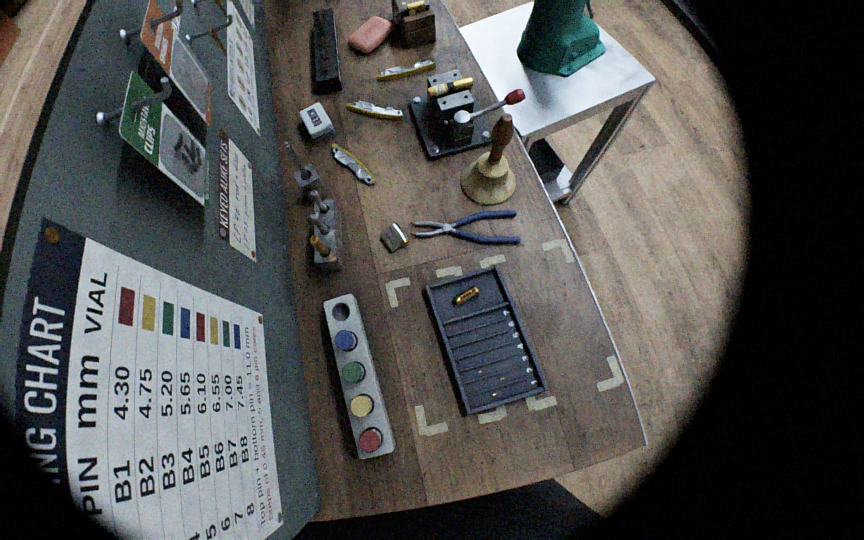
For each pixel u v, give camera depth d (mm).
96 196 206
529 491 611
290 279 533
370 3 795
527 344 427
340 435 440
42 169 170
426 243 525
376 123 640
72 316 166
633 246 1226
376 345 479
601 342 418
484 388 424
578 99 765
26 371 132
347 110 669
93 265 189
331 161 626
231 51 531
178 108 334
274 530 281
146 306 224
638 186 1313
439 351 459
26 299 143
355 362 460
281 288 485
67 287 168
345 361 451
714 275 1103
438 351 459
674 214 1234
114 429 169
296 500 344
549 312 448
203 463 228
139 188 250
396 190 574
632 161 1361
